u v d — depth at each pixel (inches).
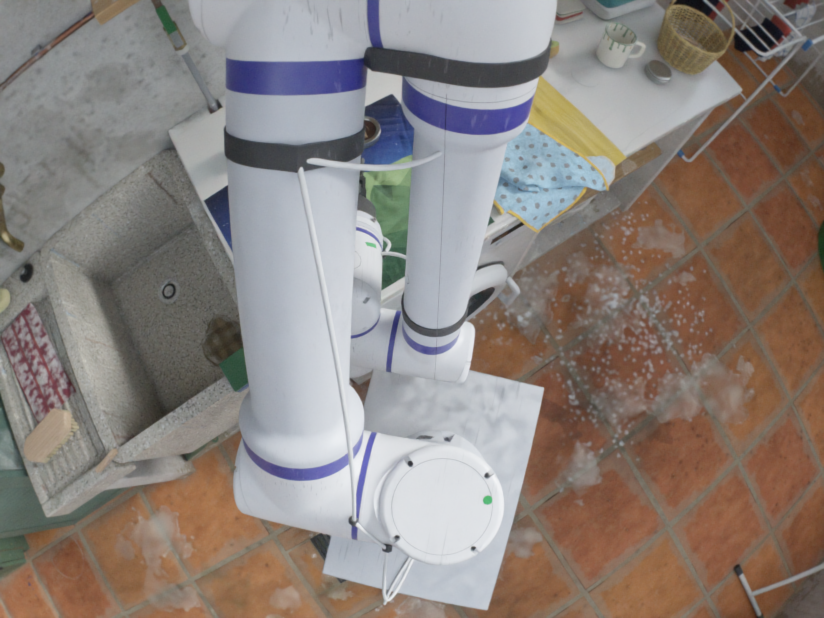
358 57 13.09
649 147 58.25
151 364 48.68
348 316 19.47
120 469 35.98
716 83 40.94
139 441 35.49
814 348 70.97
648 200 76.27
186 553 64.47
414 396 35.59
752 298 72.83
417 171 17.76
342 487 23.65
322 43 11.94
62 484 35.27
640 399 69.48
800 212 76.70
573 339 71.41
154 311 49.90
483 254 43.32
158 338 49.27
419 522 23.18
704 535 64.77
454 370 29.88
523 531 65.63
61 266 40.55
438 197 17.92
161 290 50.35
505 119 14.20
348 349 20.71
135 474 49.92
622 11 41.31
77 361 36.81
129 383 43.51
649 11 42.99
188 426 37.62
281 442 21.30
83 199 39.04
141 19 27.12
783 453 67.17
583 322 71.89
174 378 48.39
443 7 10.73
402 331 29.27
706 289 73.10
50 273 38.55
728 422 68.48
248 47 11.81
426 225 19.57
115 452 34.79
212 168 38.27
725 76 41.25
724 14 78.97
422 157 16.90
